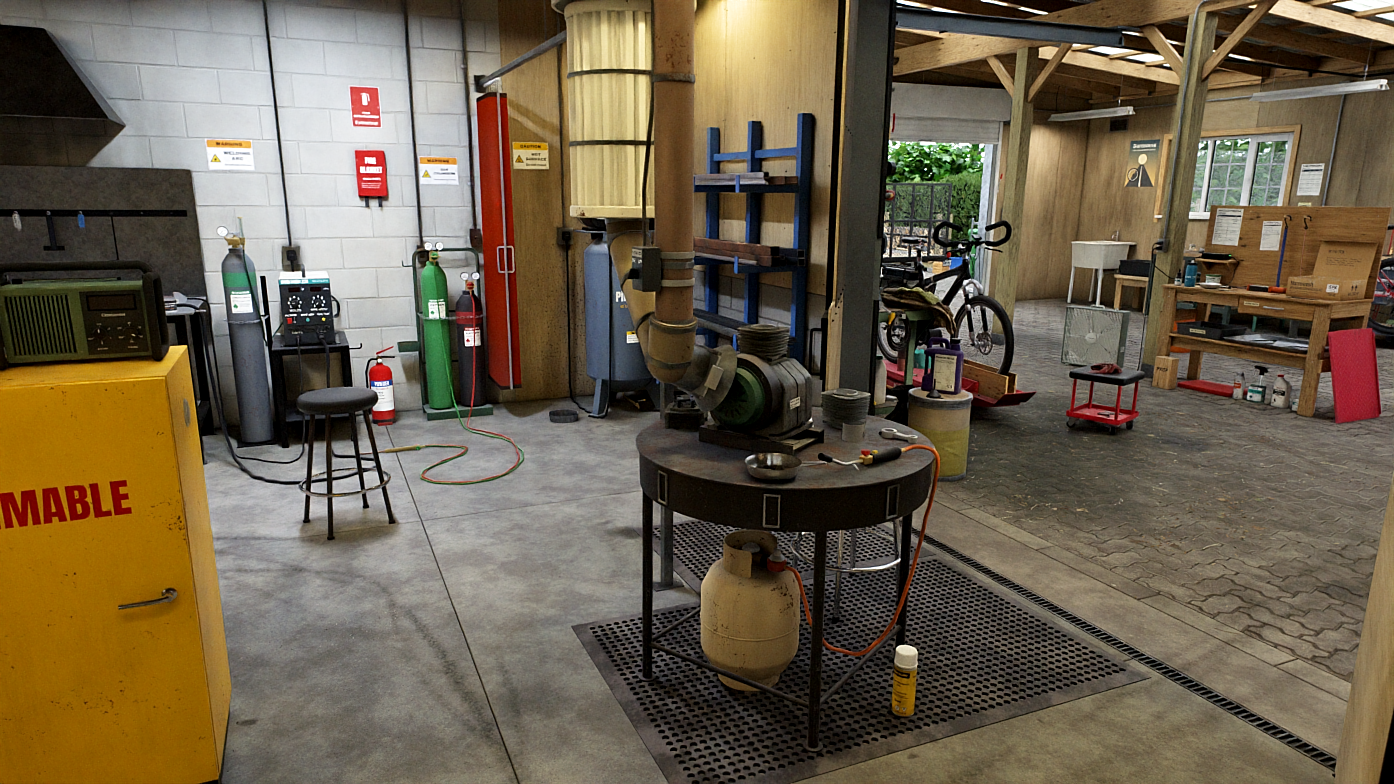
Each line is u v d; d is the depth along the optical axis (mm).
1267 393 6853
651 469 2483
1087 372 5652
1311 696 2730
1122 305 12187
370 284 5872
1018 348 8787
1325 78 9666
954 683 2759
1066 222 12735
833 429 2779
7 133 4948
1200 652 2981
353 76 5568
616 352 5901
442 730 2521
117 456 1961
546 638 3038
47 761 2041
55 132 5032
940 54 9437
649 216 2416
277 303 5673
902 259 14414
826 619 3164
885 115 4245
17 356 2041
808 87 4448
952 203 17215
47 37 4741
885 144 4276
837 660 2888
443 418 5933
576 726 2541
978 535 3976
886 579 3495
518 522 4099
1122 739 2503
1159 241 7149
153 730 2118
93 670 2037
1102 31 7255
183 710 2135
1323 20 7853
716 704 2645
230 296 5104
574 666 2860
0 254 5040
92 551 1983
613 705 2645
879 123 4210
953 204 17216
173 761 2152
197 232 5398
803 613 3208
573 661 2891
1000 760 2404
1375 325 7667
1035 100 12033
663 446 2582
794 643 2692
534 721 2565
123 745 2098
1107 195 12333
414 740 2476
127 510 1992
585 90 2362
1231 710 2671
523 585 3445
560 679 2784
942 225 5885
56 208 5096
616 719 2576
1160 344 7141
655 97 2150
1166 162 11472
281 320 5707
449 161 5901
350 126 5621
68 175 5085
